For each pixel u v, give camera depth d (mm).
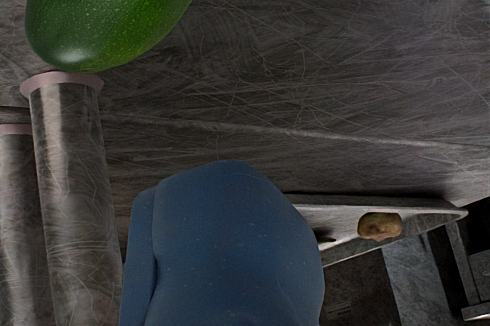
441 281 2174
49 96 414
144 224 93
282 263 89
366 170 658
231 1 372
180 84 453
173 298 80
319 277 96
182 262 86
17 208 454
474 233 2322
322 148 590
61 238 384
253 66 443
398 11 402
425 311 2099
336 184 686
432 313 2107
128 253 90
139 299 83
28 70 411
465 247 2155
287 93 485
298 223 99
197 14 380
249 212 91
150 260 87
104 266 380
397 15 406
